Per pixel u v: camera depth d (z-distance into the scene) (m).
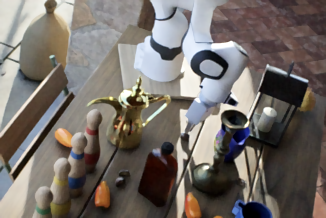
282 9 4.227
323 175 2.870
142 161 1.612
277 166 1.724
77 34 2.615
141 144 1.665
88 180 1.511
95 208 1.444
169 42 1.798
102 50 2.626
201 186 1.564
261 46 3.717
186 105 1.852
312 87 3.485
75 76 2.793
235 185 1.621
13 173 1.500
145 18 2.588
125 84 1.837
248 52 3.619
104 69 1.901
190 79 1.938
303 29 4.060
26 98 2.810
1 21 3.278
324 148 3.043
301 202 1.625
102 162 1.574
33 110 1.602
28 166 1.498
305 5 4.393
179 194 1.547
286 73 1.685
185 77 1.941
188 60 1.562
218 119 1.834
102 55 2.645
